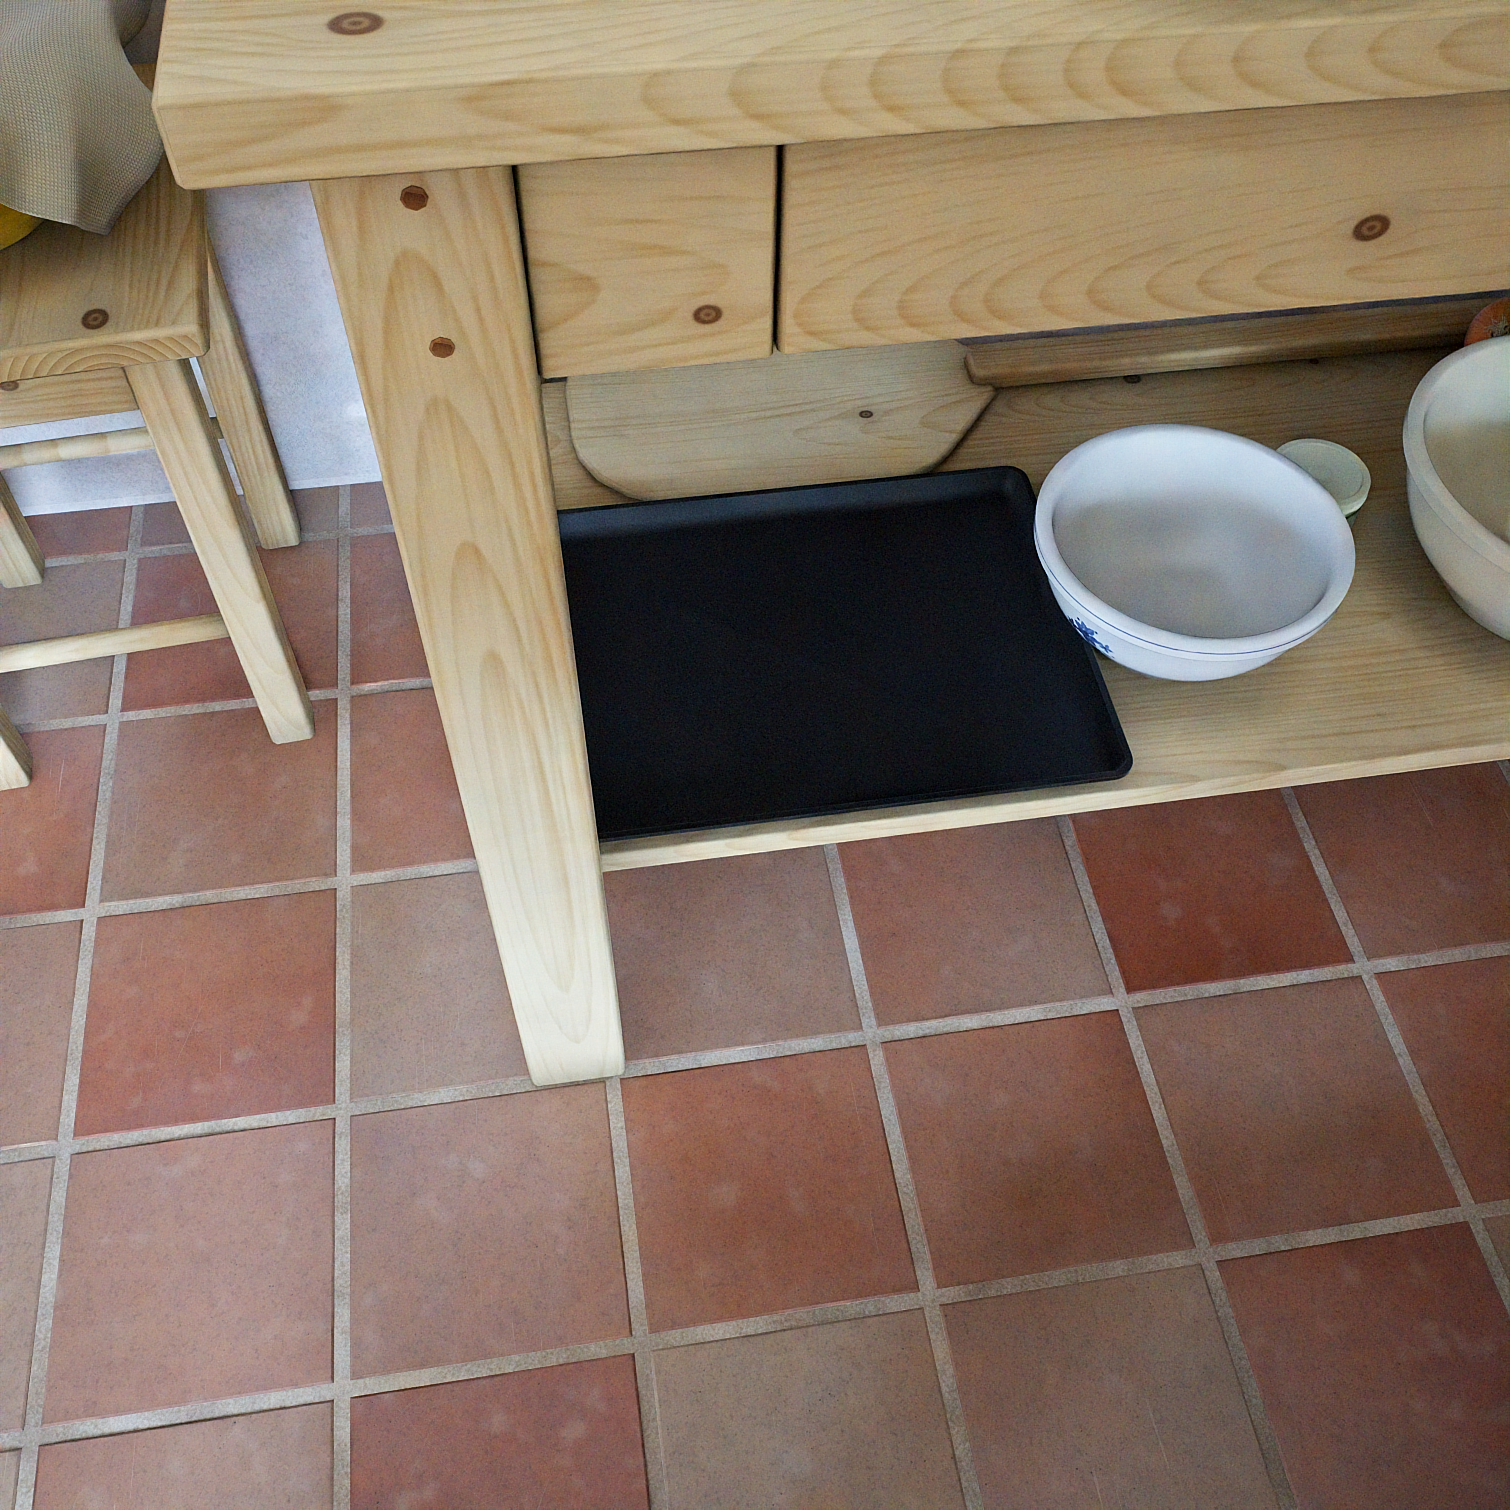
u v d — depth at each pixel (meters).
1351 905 1.231
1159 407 1.295
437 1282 1.043
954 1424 0.995
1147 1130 1.115
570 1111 1.117
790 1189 1.085
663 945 1.200
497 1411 0.994
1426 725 1.097
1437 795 1.296
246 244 1.276
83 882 1.226
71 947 1.191
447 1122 1.111
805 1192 1.084
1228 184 0.597
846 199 0.575
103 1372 1.005
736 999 1.173
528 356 0.600
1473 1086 1.139
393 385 0.599
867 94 0.493
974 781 1.060
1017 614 1.152
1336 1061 1.149
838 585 1.167
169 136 0.468
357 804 1.275
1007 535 1.201
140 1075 1.129
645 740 1.077
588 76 0.474
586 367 0.619
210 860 1.240
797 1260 1.055
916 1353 1.019
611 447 1.243
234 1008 1.162
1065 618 1.137
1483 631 1.151
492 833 0.855
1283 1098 1.131
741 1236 1.064
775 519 1.207
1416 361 1.336
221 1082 1.127
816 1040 1.155
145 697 1.339
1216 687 1.115
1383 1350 1.025
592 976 1.004
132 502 1.477
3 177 0.856
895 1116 1.120
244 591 1.157
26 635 1.379
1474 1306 1.043
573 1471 0.973
